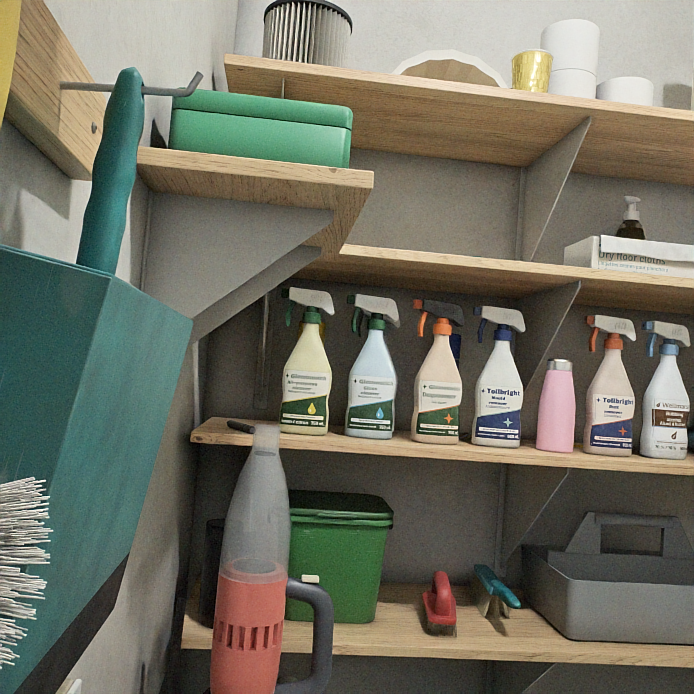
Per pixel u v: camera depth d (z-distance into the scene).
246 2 1.455
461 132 1.325
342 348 1.448
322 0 1.213
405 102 1.203
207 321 0.936
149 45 0.657
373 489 1.444
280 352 1.434
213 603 1.109
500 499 1.469
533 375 1.365
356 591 1.178
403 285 1.423
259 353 1.427
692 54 1.557
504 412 1.211
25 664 0.278
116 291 0.264
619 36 1.540
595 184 1.521
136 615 0.841
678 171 1.452
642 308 1.490
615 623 1.184
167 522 1.039
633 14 1.546
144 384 0.371
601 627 1.182
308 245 0.953
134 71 0.368
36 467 0.247
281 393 1.431
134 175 0.375
